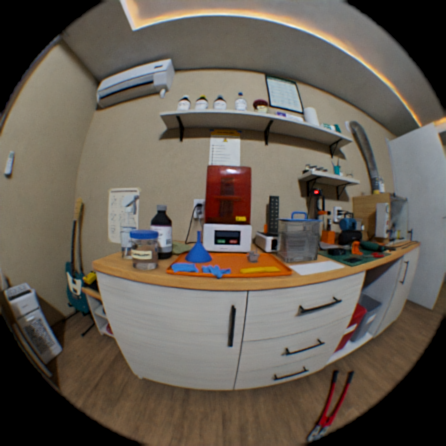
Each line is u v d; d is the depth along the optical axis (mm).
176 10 329
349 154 1041
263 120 867
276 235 774
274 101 1015
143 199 988
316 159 1028
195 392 407
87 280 654
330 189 1029
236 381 407
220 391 430
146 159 990
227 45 729
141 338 399
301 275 419
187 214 996
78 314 726
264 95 1022
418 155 558
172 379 398
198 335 406
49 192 636
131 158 987
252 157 1012
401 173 935
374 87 603
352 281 425
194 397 367
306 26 394
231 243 706
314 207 924
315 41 471
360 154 1048
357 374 248
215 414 250
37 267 446
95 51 383
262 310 413
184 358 403
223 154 1005
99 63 562
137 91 911
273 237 719
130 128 987
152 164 992
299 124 840
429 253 420
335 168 896
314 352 419
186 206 996
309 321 418
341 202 1031
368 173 1049
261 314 413
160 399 298
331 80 862
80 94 652
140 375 392
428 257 425
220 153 1005
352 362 381
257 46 710
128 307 400
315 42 482
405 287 448
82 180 969
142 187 988
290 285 406
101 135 978
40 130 373
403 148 801
